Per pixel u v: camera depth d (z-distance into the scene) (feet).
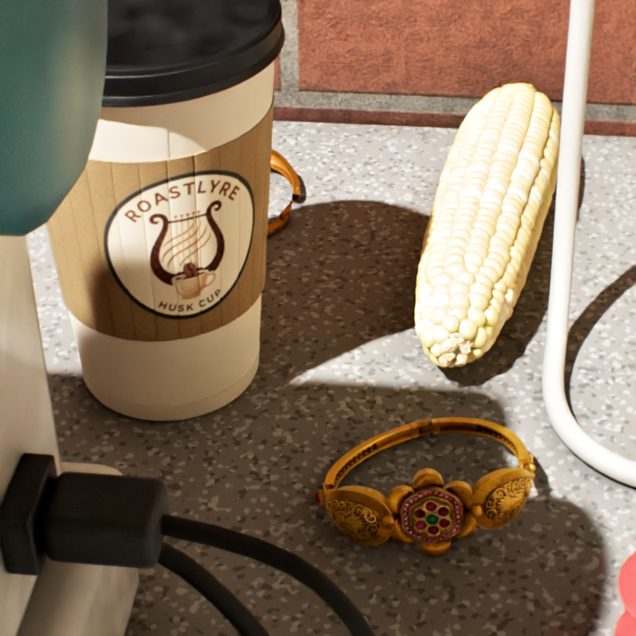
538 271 1.995
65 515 1.119
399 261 2.019
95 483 1.148
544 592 1.522
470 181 1.908
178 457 1.701
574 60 1.676
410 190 2.169
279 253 2.039
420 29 2.243
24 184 0.792
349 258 2.027
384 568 1.554
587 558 1.560
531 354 1.847
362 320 1.911
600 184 2.176
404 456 1.697
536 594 1.520
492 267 1.795
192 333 1.667
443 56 2.265
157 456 1.703
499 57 2.255
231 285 1.660
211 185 1.556
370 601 1.516
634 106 2.275
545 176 1.977
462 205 1.868
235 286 1.666
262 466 1.687
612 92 2.266
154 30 1.541
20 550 1.123
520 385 1.798
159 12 1.571
